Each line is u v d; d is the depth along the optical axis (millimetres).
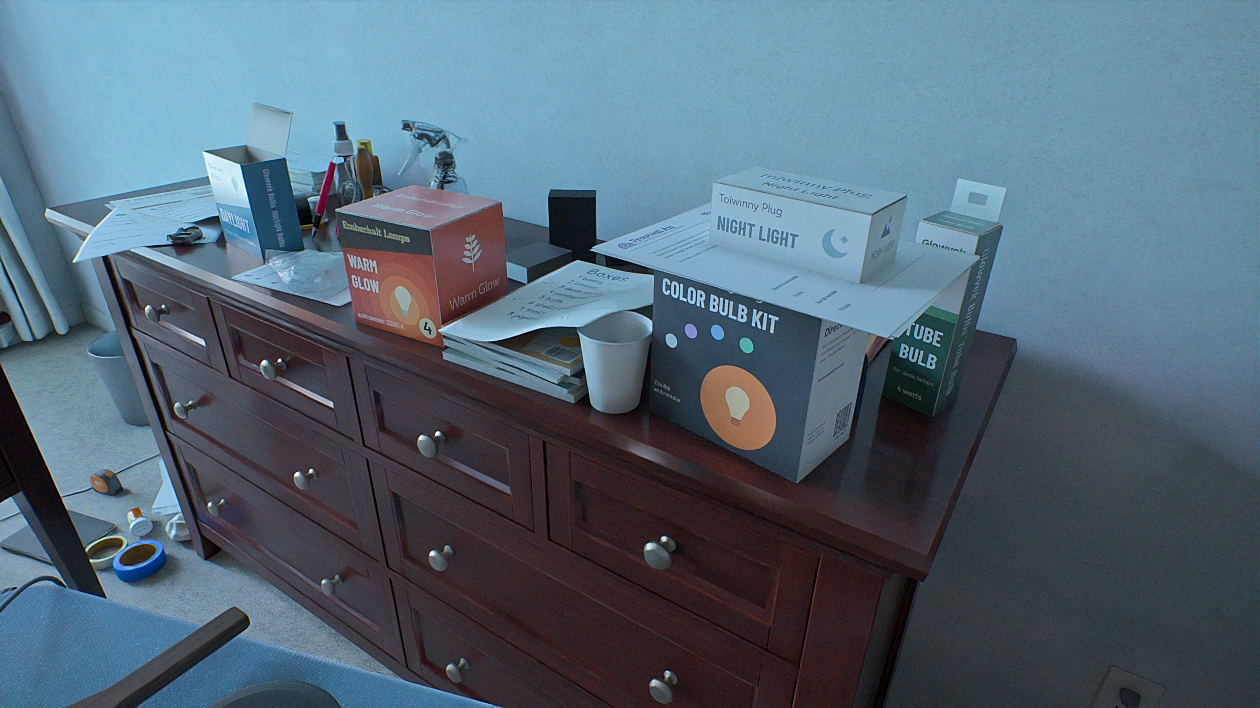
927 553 576
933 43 869
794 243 610
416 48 1344
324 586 1343
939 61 873
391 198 910
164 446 1595
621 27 1093
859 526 603
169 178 2082
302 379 1141
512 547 975
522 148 1295
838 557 657
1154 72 765
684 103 1083
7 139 2567
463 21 1258
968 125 883
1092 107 807
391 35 1367
